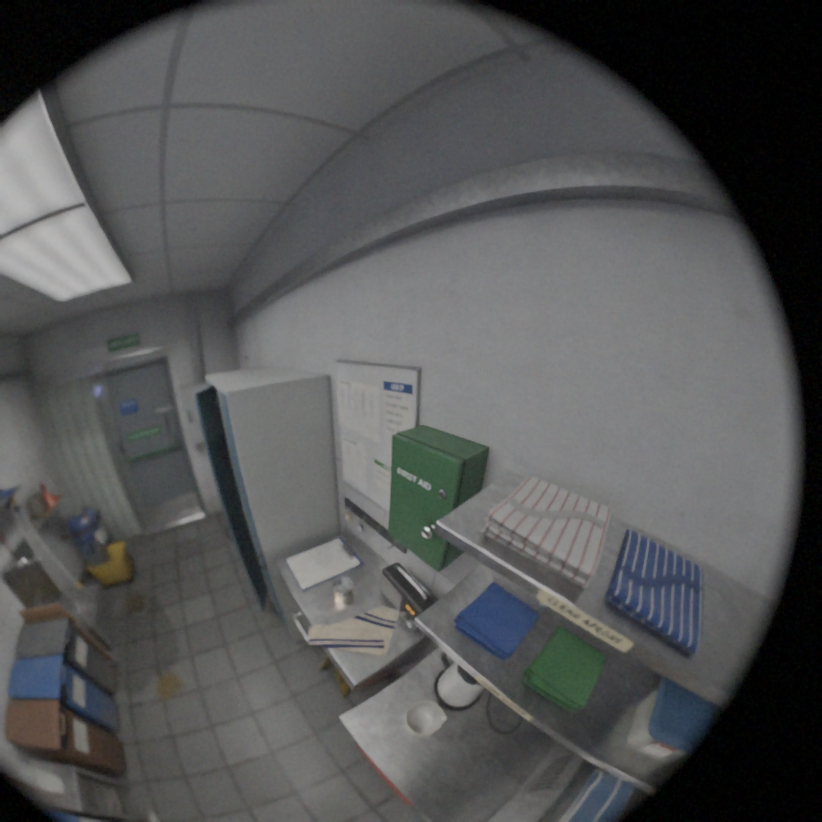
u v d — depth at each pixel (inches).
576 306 12.45
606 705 7.08
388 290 28.00
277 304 57.13
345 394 40.97
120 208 22.49
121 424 93.46
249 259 67.14
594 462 14.22
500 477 20.35
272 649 61.99
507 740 15.61
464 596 22.10
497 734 16.93
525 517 13.43
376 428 36.42
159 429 104.12
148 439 102.38
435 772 14.44
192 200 28.83
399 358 30.01
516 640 15.32
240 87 8.41
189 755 28.84
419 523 26.48
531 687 11.91
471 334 21.15
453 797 10.57
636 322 8.93
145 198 23.10
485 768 13.05
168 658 54.17
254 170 24.92
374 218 23.18
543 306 14.68
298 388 42.28
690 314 5.02
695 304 4.38
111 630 56.83
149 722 33.82
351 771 30.01
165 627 64.28
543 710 9.70
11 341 44.76
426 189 18.19
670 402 8.12
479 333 20.42
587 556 9.43
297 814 19.26
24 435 55.49
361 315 33.51
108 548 79.71
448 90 8.73
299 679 53.52
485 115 8.72
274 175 27.24
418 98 10.98
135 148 11.81
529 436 18.94
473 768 13.58
